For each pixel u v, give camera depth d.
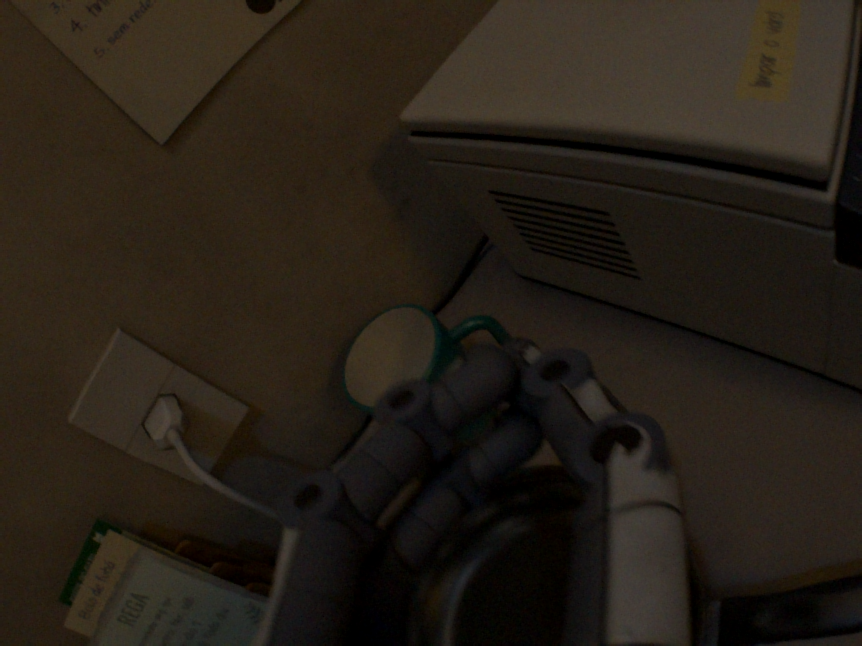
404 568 0.129
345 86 0.383
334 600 0.097
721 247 0.244
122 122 0.285
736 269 0.251
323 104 0.376
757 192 0.193
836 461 0.254
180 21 0.286
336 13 0.358
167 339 0.347
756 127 0.179
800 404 0.285
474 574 0.345
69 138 0.265
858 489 0.237
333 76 0.374
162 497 0.370
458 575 0.347
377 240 0.444
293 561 0.101
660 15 0.245
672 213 0.247
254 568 0.391
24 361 0.278
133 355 0.324
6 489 0.279
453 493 0.140
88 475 0.324
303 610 0.091
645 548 0.083
